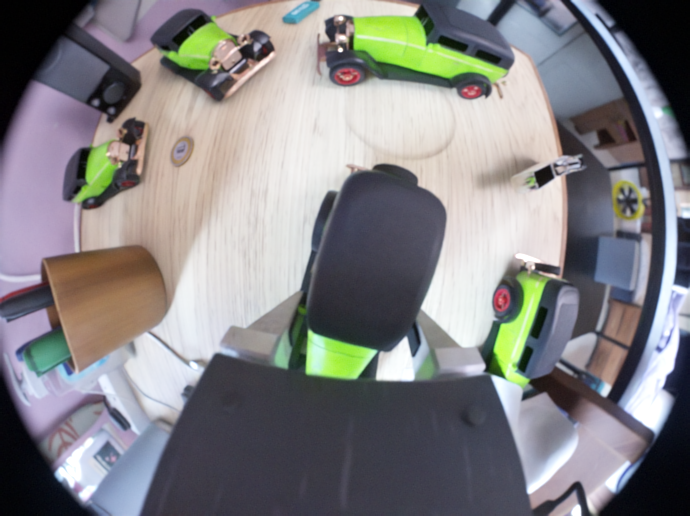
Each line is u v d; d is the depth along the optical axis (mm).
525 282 106
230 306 132
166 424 148
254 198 123
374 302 71
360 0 94
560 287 78
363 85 113
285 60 108
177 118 112
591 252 588
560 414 80
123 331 80
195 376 142
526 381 98
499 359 116
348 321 73
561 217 124
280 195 123
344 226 69
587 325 651
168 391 147
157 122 111
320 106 115
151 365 142
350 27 71
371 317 72
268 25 100
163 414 155
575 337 655
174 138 115
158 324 127
